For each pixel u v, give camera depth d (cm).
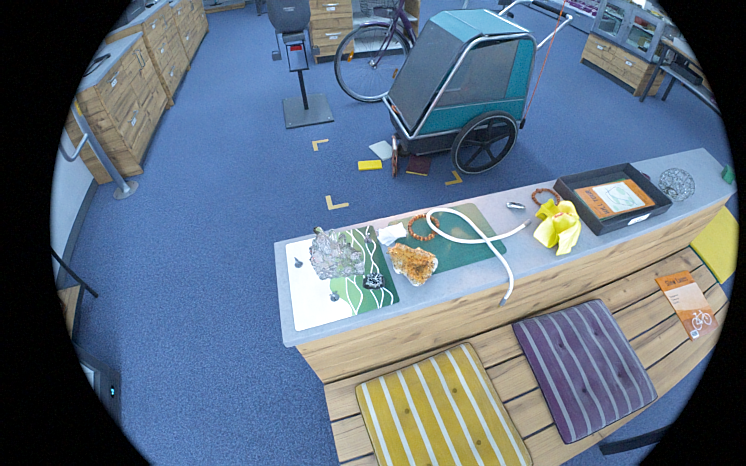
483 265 65.3
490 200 78.9
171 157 224.7
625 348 85.7
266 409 115.3
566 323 91.4
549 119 274.3
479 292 68.0
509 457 67.9
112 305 140.4
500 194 80.5
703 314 96.1
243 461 101.8
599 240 70.7
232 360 127.6
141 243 168.2
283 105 274.5
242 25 474.9
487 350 90.8
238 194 197.6
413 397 77.4
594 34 350.4
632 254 90.9
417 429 72.1
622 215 76.0
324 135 245.5
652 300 101.7
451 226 72.4
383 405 76.0
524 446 70.7
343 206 192.2
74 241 164.9
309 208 190.4
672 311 98.4
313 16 305.0
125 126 191.1
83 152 180.4
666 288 104.5
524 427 76.2
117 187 201.2
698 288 104.0
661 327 94.5
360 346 70.0
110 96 173.3
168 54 276.7
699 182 88.4
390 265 64.8
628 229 73.3
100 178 200.0
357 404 80.1
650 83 298.5
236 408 114.6
